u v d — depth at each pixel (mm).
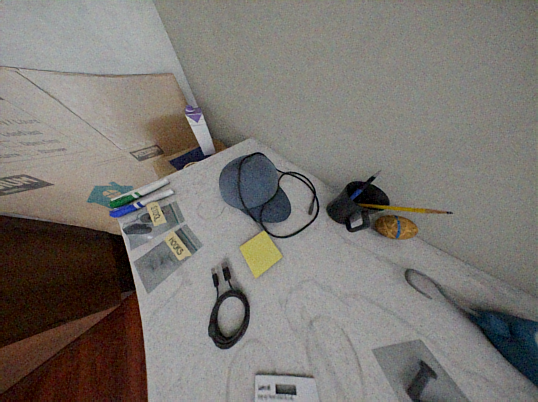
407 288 240
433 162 215
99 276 749
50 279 629
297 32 249
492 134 180
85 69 556
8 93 503
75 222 751
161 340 201
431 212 171
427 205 250
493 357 209
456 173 209
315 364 189
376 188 257
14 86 501
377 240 287
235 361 189
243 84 413
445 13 164
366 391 182
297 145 384
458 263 268
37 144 566
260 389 176
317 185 379
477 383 197
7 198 610
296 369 186
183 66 663
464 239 250
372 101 221
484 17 156
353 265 257
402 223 251
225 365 187
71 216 728
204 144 623
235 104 504
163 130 738
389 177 262
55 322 573
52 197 658
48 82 519
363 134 251
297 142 378
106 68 575
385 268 256
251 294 228
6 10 473
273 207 306
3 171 571
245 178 255
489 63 163
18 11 478
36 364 648
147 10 567
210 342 198
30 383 716
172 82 666
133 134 676
